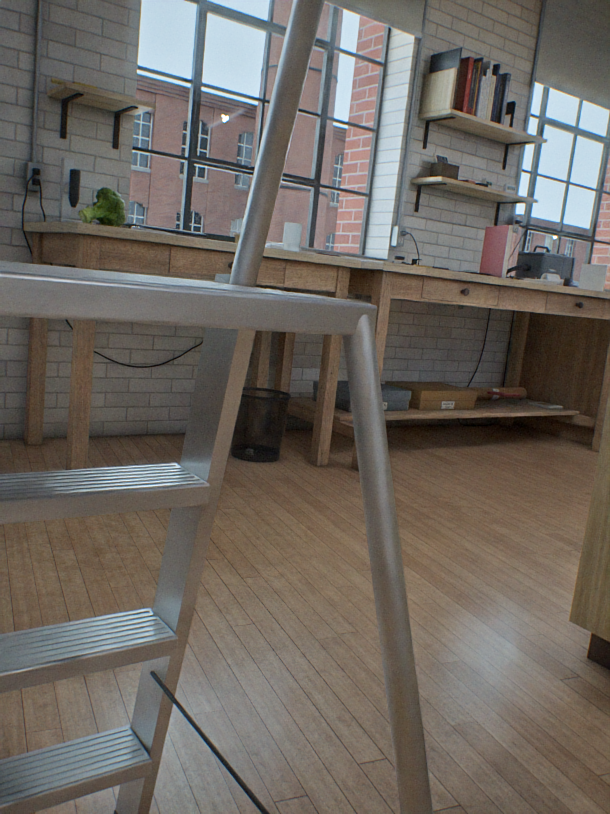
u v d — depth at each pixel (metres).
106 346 3.270
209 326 0.433
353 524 2.491
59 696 1.345
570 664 1.675
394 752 0.495
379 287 3.084
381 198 4.107
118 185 3.159
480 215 4.417
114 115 3.091
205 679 1.453
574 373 4.502
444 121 4.014
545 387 4.675
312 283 3.029
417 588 2.011
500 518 2.742
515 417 4.894
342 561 2.148
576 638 1.811
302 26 0.578
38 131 2.936
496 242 3.804
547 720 1.439
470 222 4.382
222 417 0.704
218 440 0.716
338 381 3.775
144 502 0.690
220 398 0.700
